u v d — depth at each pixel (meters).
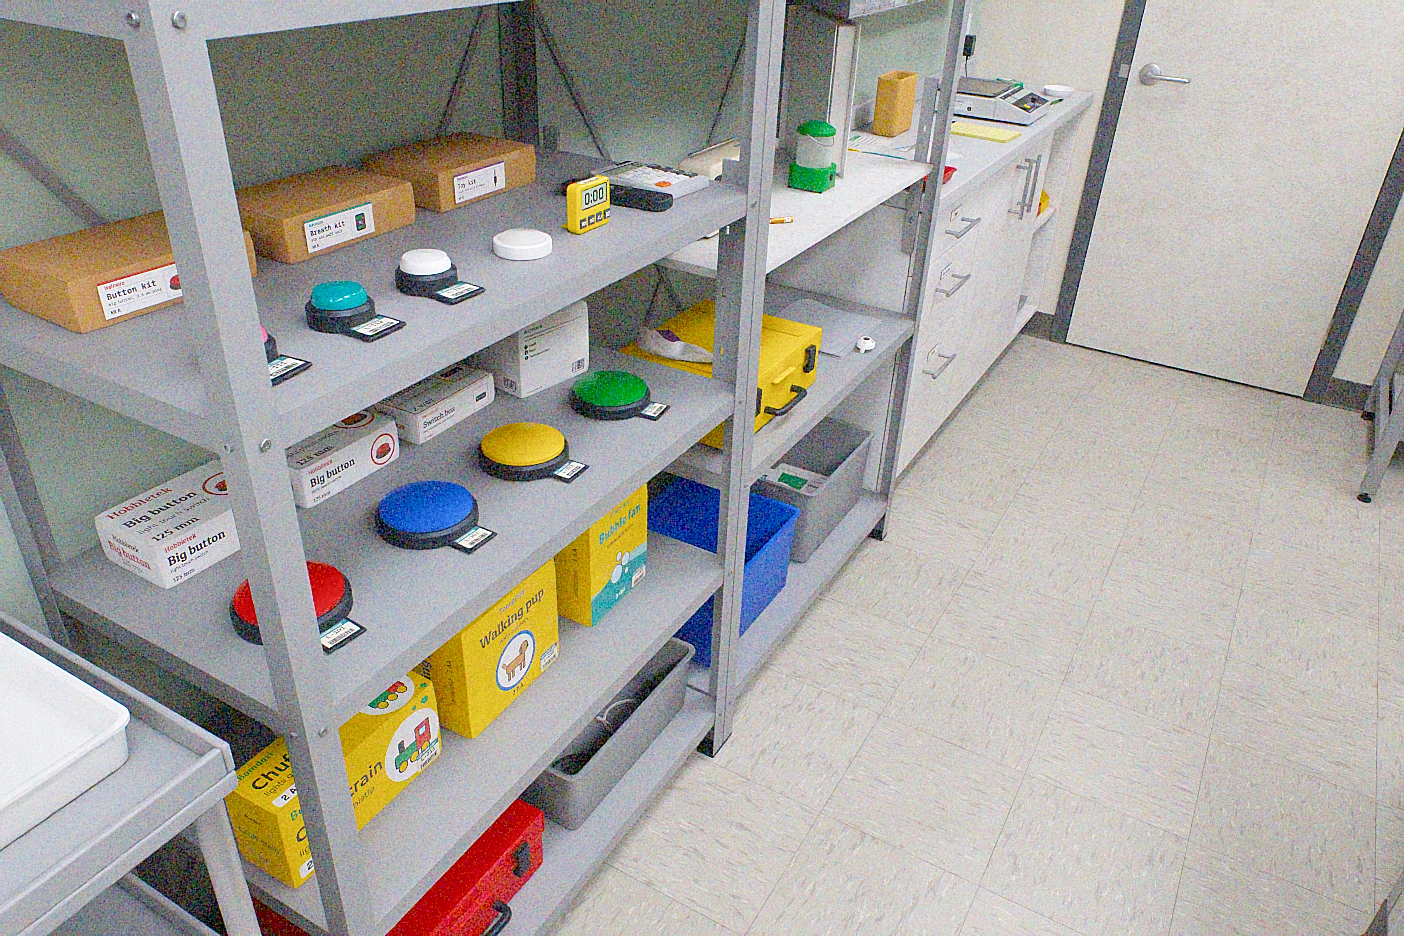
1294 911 1.789
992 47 3.598
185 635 1.091
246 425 0.820
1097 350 3.873
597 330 2.044
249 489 0.848
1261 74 3.227
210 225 0.742
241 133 1.237
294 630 0.932
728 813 1.923
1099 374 3.687
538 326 1.562
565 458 1.415
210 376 0.806
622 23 1.827
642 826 1.889
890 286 2.440
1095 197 3.627
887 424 2.607
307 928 1.201
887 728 2.129
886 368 2.539
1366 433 3.373
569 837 1.715
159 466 1.270
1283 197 3.339
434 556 1.230
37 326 0.982
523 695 1.516
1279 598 2.573
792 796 1.964
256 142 1.258
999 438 3.239
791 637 2.367
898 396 2.548
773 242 1.742
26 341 0.952
